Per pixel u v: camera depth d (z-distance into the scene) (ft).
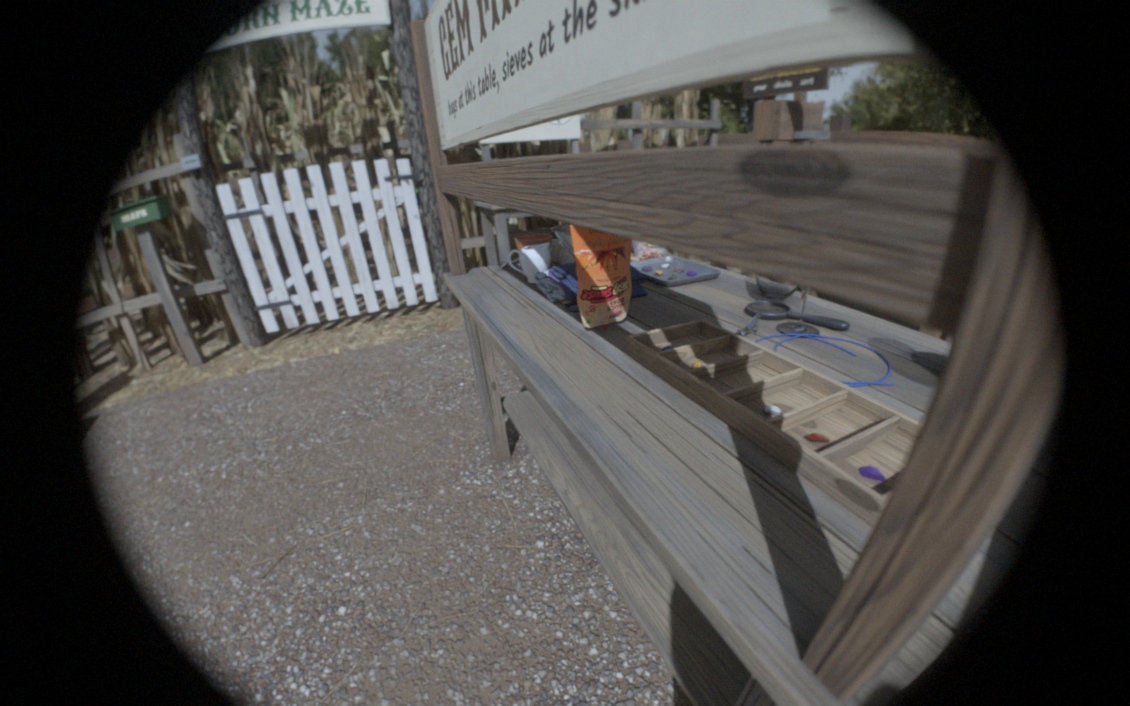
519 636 3.142
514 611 3.342
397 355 8.106
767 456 1.436
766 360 1.968
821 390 1.722
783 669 0.806
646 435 1.586
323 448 5.493
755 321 2.334
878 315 8.633
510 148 10.294
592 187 1.196
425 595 3.498
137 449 5.553
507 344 2.435
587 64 1.150
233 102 23.569
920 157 0.445
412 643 3.099
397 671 2.890
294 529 4.201
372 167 11.041
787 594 0.968
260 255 11.298
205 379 7.679
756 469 1.384
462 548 3.952
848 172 0.536
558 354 2.274
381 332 9.327
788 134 7.820
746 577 1.024
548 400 1.853
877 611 0.615
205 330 10.446
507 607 3.377
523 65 1.544
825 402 1.559
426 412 6.186
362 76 9.784
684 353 2.063
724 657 2.173
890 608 0.590
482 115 2.186
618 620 3.224
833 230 0.584
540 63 1.412
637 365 2.106
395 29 7.502
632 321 2.652
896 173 0.478
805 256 0.640
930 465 0.500
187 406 6.704
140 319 12.193
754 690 1.060
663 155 0.880
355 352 8.364
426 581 3.627
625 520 3.142
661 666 2.865
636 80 0.982
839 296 0.605
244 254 8.088
